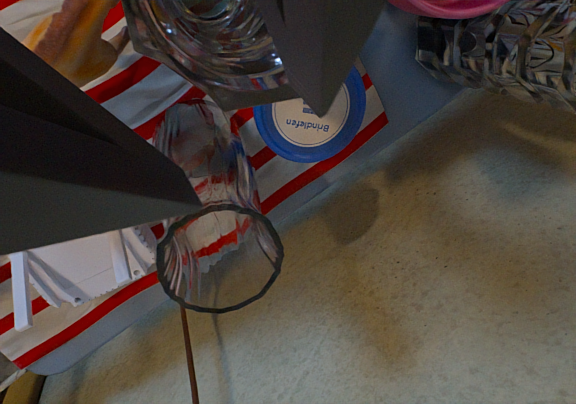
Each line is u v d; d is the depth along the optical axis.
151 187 0.061
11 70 0.051
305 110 0.372
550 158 0.463
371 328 0.428
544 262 0.380
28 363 0.465
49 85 0.056
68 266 0.395
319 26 0.051
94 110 0.063
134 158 0.064
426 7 0.280
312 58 0.060
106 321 0.468
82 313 0.455
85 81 0.264
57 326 0.455
